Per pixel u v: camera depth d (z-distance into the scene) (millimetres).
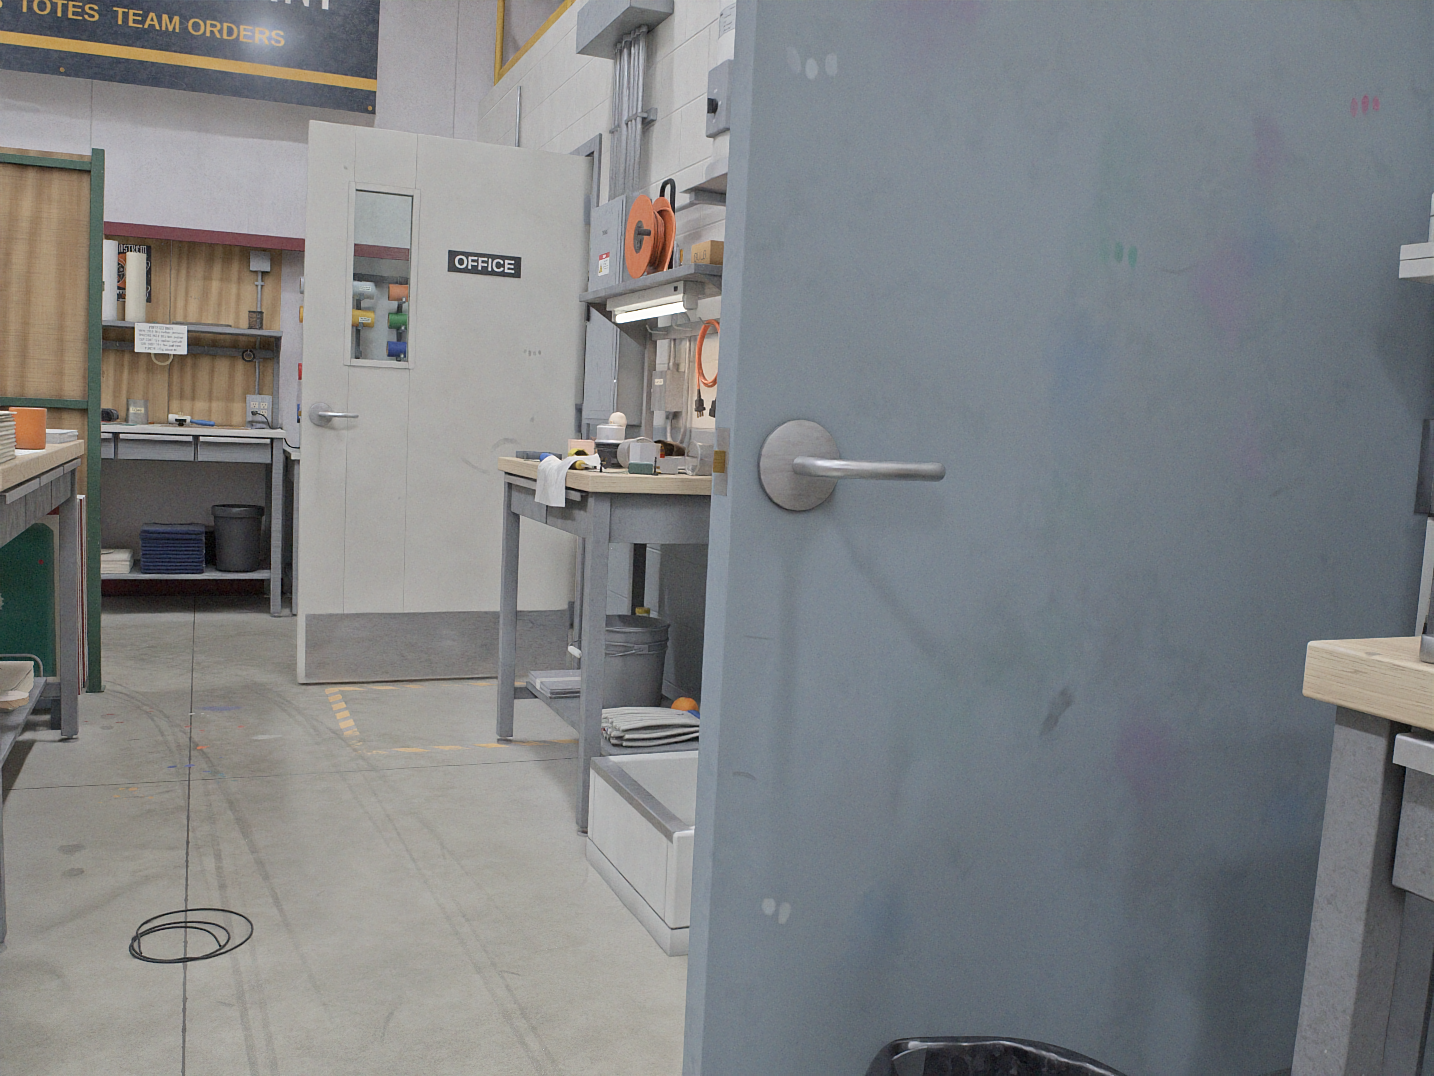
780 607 1101
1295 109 1295
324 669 4443
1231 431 1307
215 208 6180
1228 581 1330
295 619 5780
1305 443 1357
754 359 1062
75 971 2116
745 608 1087
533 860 2809
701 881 1123
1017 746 1233
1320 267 1336
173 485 6255
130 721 3798
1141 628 1285
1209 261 1267
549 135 5259
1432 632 1464
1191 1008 1388
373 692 4384
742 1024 1136
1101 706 1274
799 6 1041
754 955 1133
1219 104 1249
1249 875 1401
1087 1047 1326
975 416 1165
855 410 1110
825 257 1080
